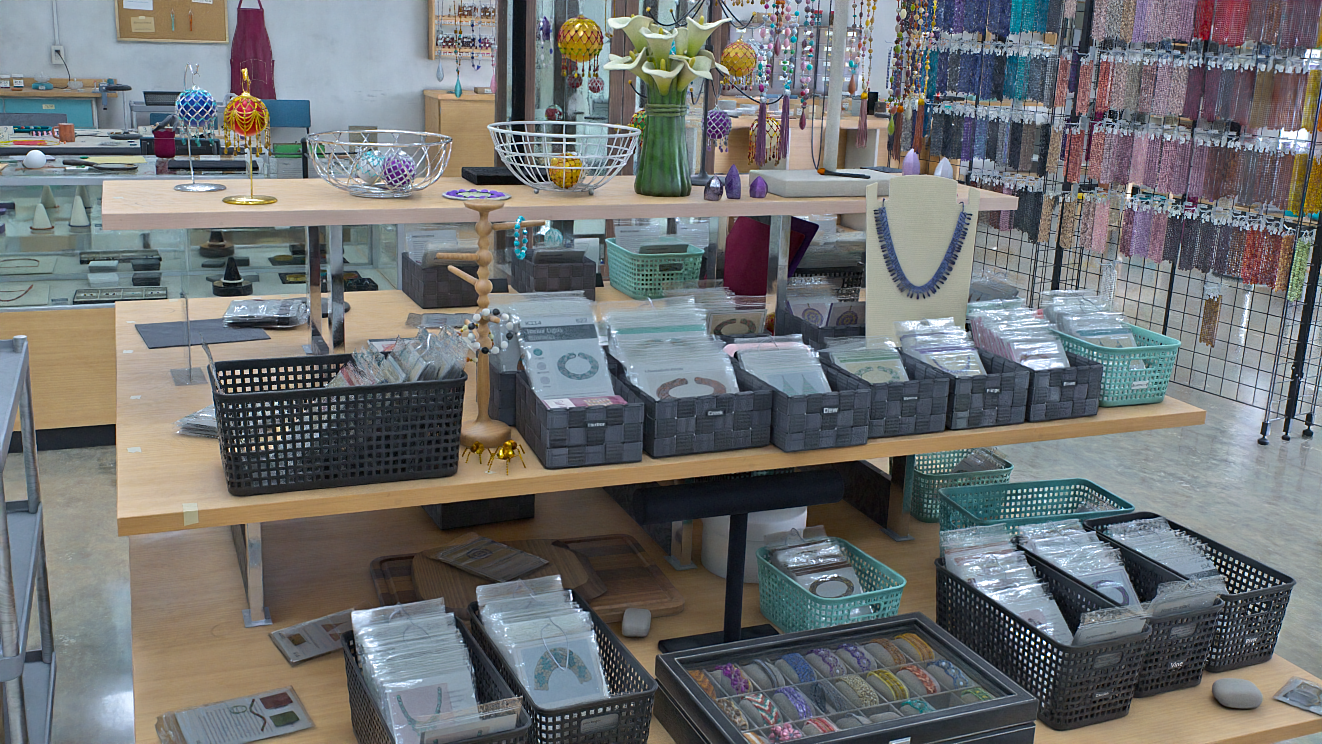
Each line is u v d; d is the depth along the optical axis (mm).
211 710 1922
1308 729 2027
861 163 8978
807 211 2461
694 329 2264
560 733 1701
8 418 2103
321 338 2471
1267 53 5055
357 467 1808
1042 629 2098
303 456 1773
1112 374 2318
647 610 2230
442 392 1851
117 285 4693
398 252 4688
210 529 2583
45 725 2506
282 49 9530
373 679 1798
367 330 2685
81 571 3531
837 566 2276
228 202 2145
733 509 2048
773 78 10810
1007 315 2368
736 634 2128
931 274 2403
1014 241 9650
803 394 2009
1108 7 5601
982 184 6337
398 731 1730
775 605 2250
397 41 9822
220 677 2022
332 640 2128
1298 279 4854
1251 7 5028
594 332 2101
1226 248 5230
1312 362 6371
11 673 2038
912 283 2405
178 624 2187
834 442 2054
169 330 2608
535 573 2340
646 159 2432
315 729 1888
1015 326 2320
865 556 2299
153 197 2181
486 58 10090
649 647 2173
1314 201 4796
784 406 2013
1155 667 2113
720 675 1933
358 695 1788
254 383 1882
